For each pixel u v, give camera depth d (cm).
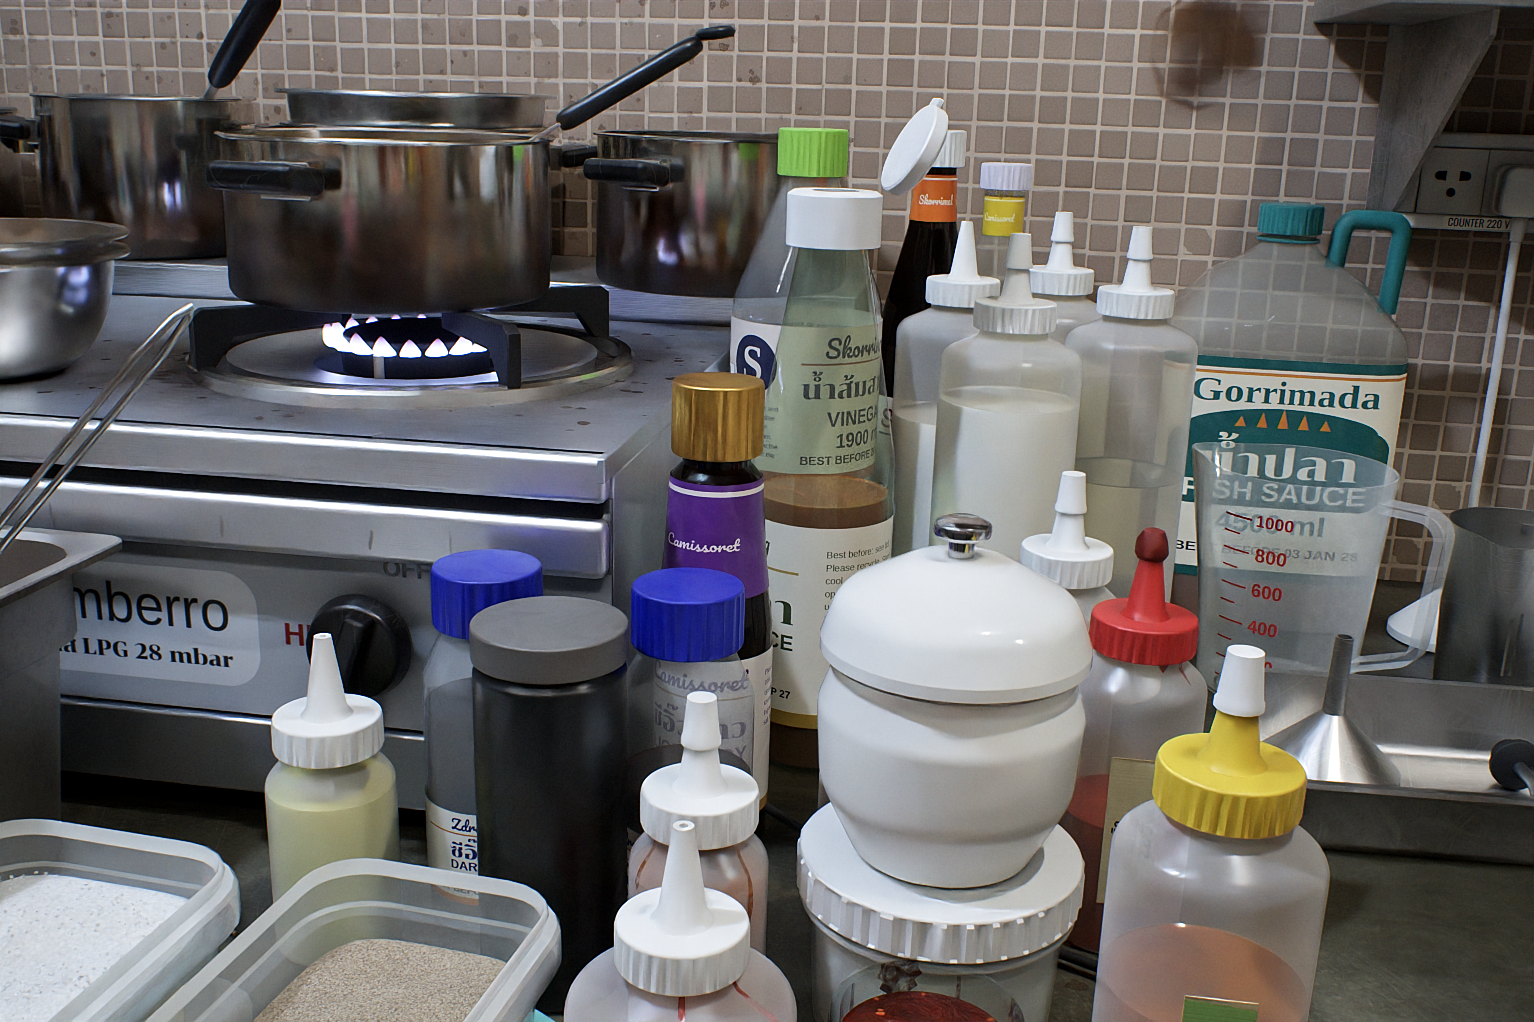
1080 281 97.1
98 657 73.5
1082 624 54.4
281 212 75.9
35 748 65.2
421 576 69.4
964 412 80.9
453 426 70.4
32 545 68.0
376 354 81.5
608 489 66.1
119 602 72.5
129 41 124.5
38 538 67.9
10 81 127.2
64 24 125.0
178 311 55.4
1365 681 86.6
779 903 69.0
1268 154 112.4
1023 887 55.9
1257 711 44.9
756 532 69.7
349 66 122.0
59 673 67.2
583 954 59.6
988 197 107.9
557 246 123.4
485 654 56.3
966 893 55.3
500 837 58.2
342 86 122.6
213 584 71.3
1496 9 88.5
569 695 56.2
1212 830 44.5
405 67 121.3
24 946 54.5
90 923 56.0
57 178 109.2
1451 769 84.9
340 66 122.2
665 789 56.3
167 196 109.2
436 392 74.0
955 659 51.4
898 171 76.4
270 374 77.3
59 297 75.7
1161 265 116.0
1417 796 72.2
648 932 48.5
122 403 57.7
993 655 51.4
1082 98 113.5
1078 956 63.8
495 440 67.8
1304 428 102.0
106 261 77.3
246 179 71.0
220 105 110.6
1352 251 113.4
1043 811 54.0
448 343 82.1
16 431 69.5
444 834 64.3
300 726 60.8
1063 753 53.7
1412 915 69.4
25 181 129.5
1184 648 62.3
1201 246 115.1
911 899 54.8
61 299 75.9
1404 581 119.1
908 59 114.8
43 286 74.7
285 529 68.6
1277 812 44.3
